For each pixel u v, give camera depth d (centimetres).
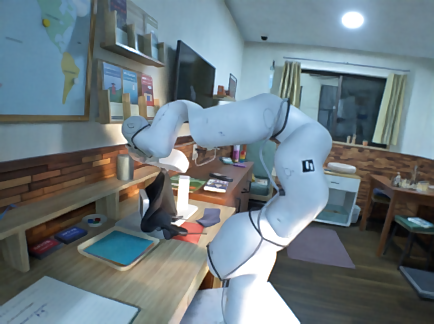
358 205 314.6
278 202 46.8
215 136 47.7
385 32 220.0
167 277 60.4
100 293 51.1
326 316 141.6
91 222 82.2
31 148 62.1
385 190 227.8
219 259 51.8
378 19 196.8
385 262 209.8
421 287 163.6
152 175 110.7
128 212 97.1
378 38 237.9
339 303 153.9
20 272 52.6
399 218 208.5
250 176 232.4
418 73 268.7
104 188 83.5
